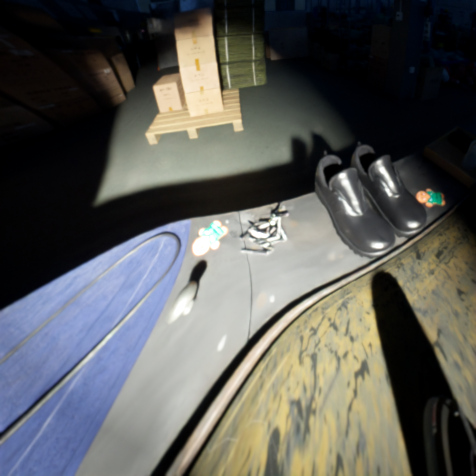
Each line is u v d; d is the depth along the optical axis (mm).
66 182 1277
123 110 2318
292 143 2002
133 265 339
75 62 2076
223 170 1563
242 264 346
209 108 2165
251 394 241
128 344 278
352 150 1926
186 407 244
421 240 410
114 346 280
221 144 1896
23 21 2392
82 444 248
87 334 294
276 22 8289
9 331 319
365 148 614
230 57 3093
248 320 275
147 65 4973
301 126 2305
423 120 2473
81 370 276
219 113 2204
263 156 1790
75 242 951
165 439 238
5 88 1740
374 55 3479
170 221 1004
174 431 239
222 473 225
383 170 509
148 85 3346
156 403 249
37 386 279
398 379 249
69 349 290
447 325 283
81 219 1041
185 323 280
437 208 502
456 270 338
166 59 4455
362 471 223
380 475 224
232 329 270
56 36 2305
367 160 647
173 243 365
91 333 294
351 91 3329
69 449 249
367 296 302
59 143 1680
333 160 578
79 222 1029
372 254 358
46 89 1884
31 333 306
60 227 1026
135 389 258
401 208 446
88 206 1101
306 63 4919
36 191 1247
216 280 315
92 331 295
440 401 208
